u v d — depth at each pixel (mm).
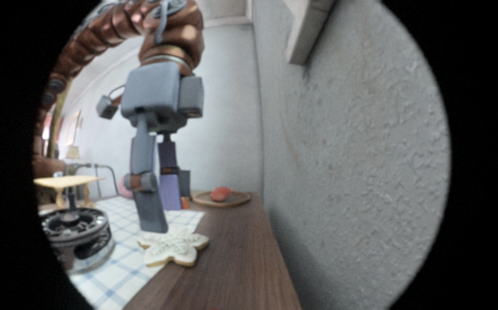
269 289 56
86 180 98
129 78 60
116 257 53
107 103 77
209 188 747
